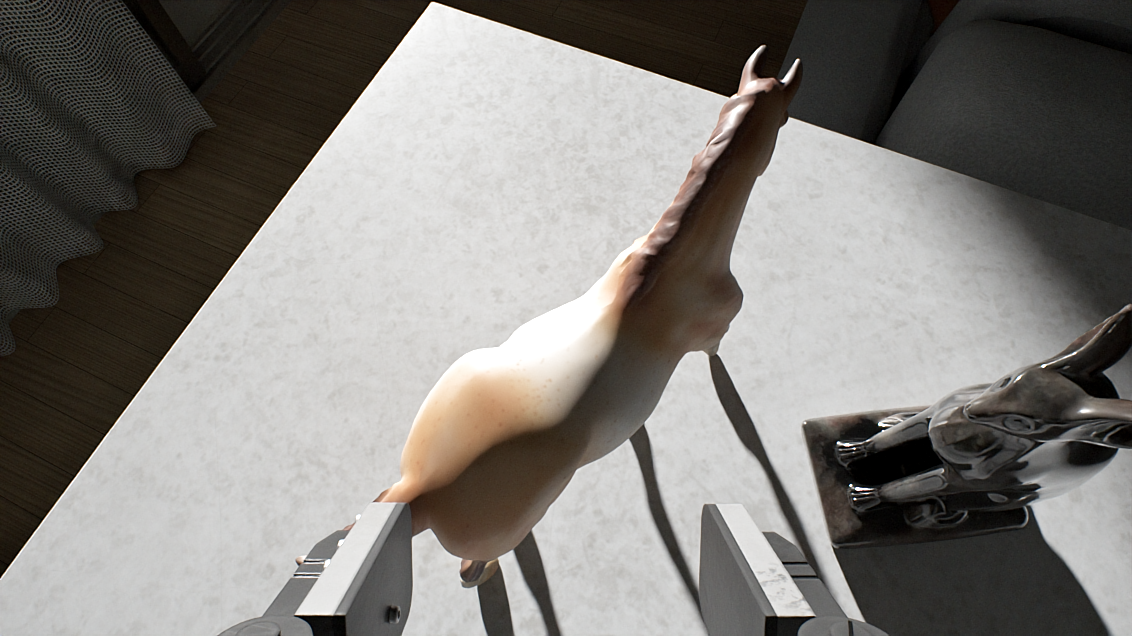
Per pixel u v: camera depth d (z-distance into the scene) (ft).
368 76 4.730
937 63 1.834
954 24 2.131
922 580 0.917
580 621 0.897
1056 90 1.665
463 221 1.178
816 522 0.952
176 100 4.545
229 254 4.093
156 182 4.335
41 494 3.460
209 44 4.852
